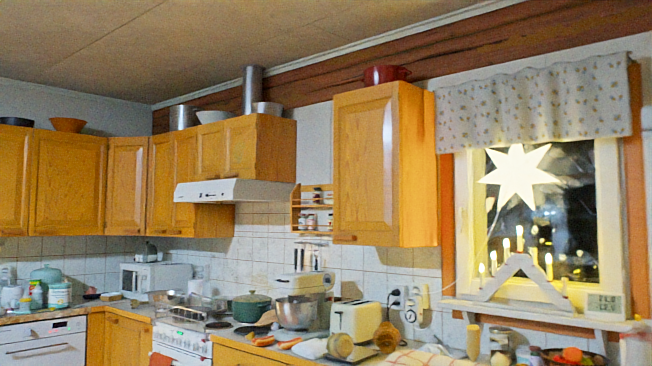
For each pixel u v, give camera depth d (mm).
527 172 1987
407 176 2154
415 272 2395
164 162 3449
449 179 2287
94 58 3016
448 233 2273
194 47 2817
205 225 3207
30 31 2589
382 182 2170
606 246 1826
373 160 2211
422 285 2315
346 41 2712
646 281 1741
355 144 2288
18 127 3236
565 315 1835
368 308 2292
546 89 1904
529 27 2100
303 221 2867
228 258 3406
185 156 3270
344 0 2209
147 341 2935
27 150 3269
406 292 2401
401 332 2426
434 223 2302
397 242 2096
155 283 3379
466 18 2303
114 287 3943
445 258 2274
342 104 2357
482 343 2145
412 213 2168
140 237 4126
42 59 3039
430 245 2265
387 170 2161
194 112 3513
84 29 2558
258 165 2784
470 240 2197
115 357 3198
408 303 2273
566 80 1874
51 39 2702
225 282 3410
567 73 1868
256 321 2798
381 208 2164
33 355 2997
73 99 3787
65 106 3741
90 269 3813
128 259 4040
